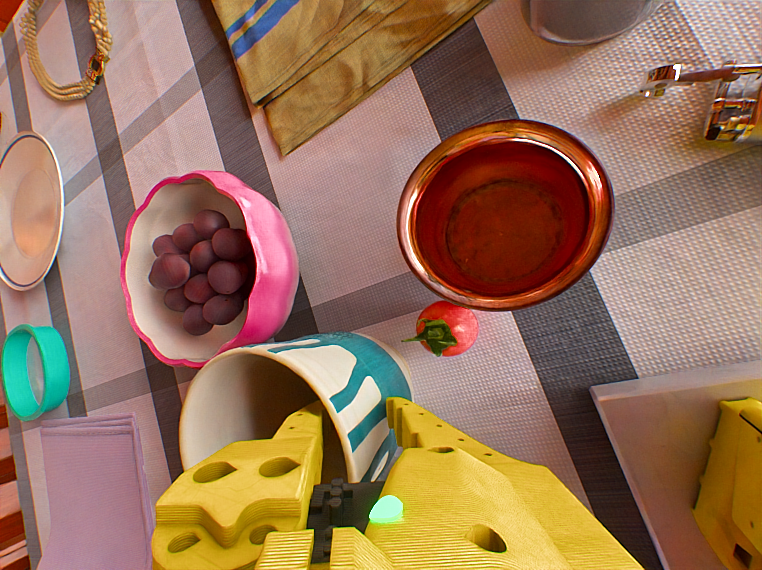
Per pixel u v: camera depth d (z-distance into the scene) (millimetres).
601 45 153
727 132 129
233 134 255
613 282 151
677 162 141
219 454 58
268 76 233
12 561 410
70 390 363
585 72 155
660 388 130
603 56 152
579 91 157
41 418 393
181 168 282
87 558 331
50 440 377
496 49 172
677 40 141
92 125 343
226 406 144
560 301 160
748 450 93
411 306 193
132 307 216
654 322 144
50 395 350
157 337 214
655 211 144
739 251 133
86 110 348
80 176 354
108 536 325
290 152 230
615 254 151
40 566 357
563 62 159
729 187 134
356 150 208
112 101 327
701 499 121
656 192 144
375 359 146
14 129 424
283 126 230
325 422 110
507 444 170
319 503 55
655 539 131
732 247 134
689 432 126
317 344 134
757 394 118
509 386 170
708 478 119
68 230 365
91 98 344
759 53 130
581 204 116
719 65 135
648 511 131
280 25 229
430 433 89
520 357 168
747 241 132
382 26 198
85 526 344
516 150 127
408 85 193
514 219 167
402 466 52
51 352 356
